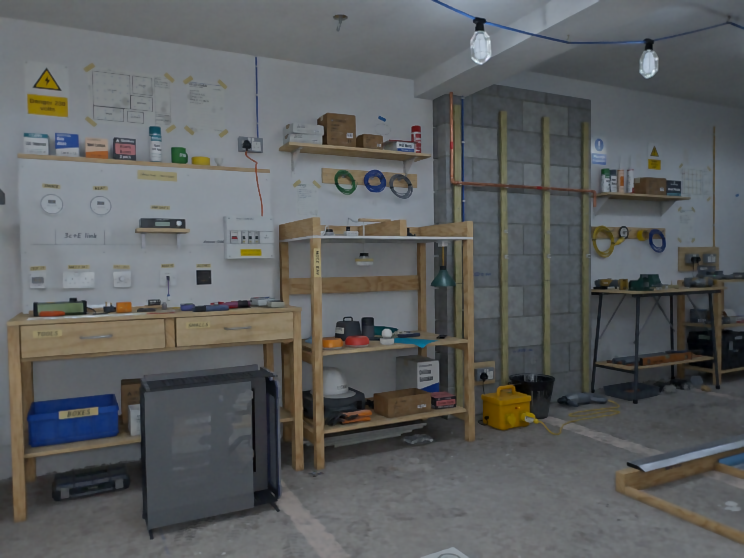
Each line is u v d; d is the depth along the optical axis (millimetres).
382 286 3788
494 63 3281
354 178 3724
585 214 4425
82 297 2924
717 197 5443
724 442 3019
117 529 2360
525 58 3207
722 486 2719
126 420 2928
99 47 3058
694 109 5262
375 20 2962
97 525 2399
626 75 4514
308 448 3368
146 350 2655
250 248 3232
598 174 4734
